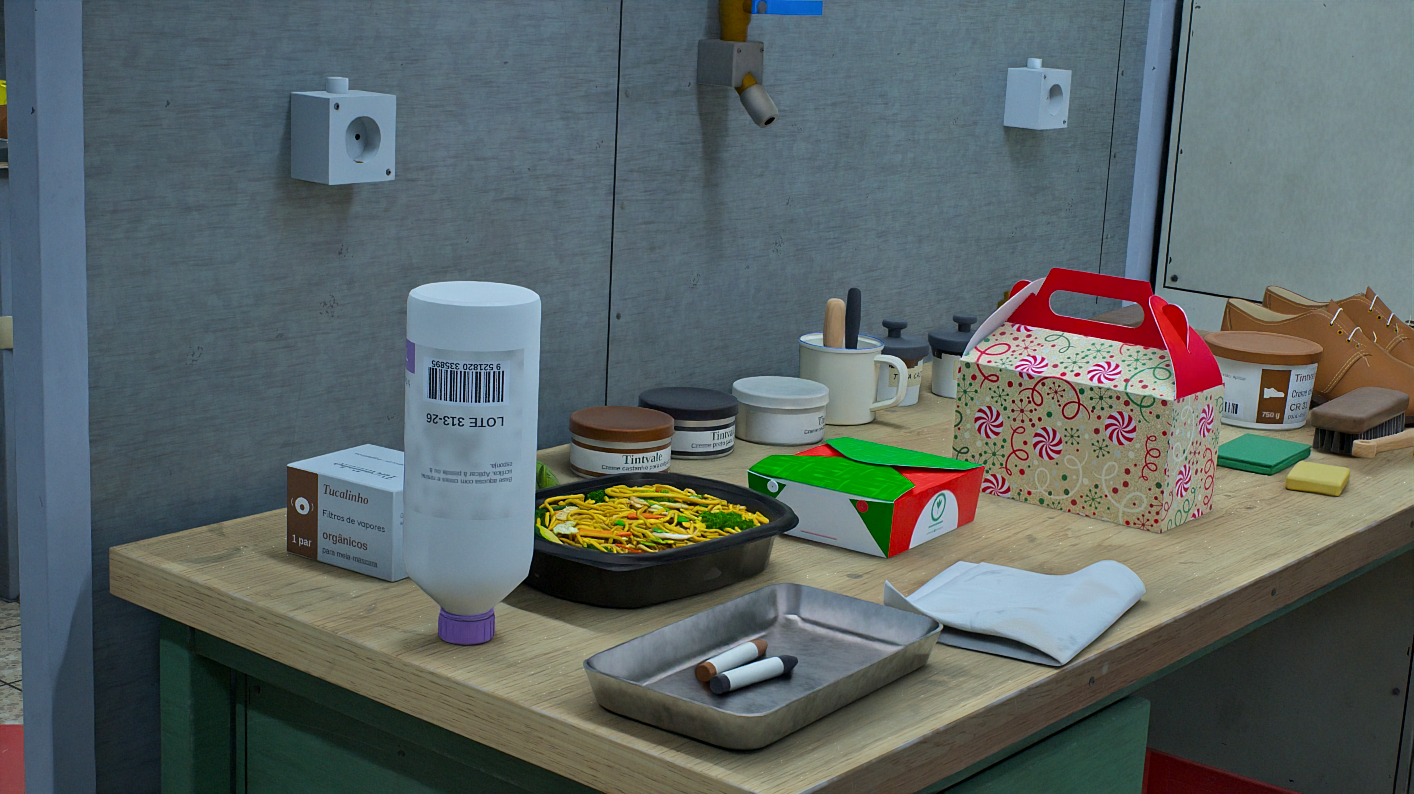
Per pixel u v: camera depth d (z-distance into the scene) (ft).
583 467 6.006
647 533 4.979
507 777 4.488
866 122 7.547
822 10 7.220
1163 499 5.725
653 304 6.801
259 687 5.220
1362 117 8.561
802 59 7.183
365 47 5.658
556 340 6.469
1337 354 7.373
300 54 5.490
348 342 5.805
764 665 4.415
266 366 5.593
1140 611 5.064
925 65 7.775
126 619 5.386
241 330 5.505
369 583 4.973
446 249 6.032
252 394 5.573
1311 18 8.639
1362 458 6.747
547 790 4.413
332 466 5.119
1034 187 8.555
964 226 8.192
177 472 5.427
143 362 5.281
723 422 6.305
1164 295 9.258
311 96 5.439
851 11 7.353
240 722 5.298
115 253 5.156
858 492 5.384
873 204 7.676
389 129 5.572
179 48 5.192
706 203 6.919
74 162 4.951
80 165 4.965
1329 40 8.604
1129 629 4.925
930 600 5.007
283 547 5.217
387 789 4.952
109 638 5.355
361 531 5.011
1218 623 5.242
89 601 5.214
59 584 5.135
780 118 7.147
